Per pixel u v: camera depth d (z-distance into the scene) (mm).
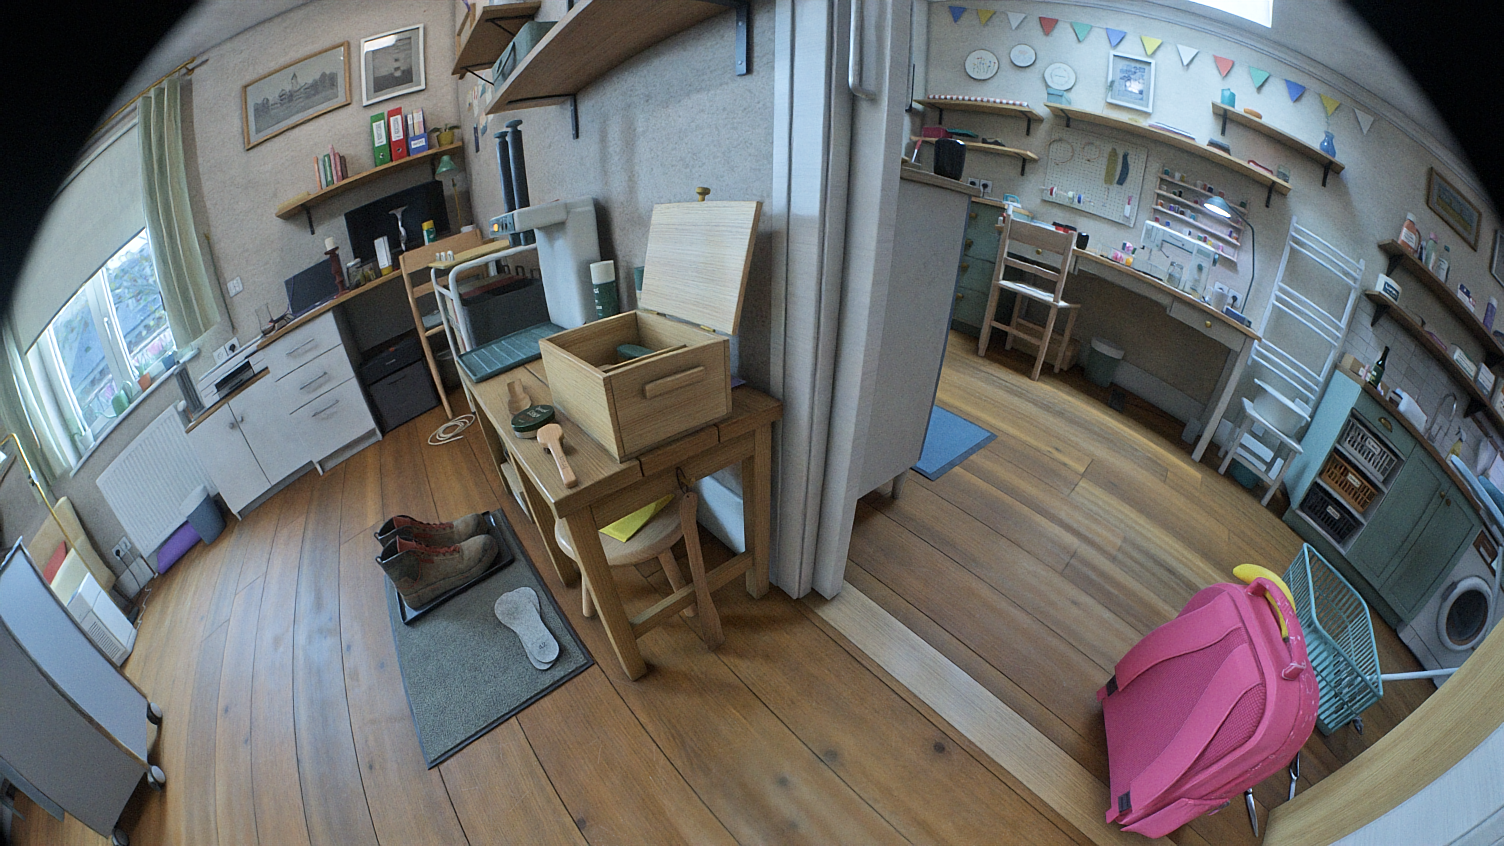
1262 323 1259
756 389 731
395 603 967
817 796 719
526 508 1148
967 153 2056
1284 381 1327
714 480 1038
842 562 944
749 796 718
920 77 1797
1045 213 1976
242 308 970
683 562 1093
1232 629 438
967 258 2190
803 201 468
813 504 837
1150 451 1646
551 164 861
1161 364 1955
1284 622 382
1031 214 2009
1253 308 1291
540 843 632
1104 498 1342
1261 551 1195
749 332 701
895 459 1097
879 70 315
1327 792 387
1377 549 866
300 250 1070
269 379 1124
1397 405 571
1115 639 933
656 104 518
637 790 716
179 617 838
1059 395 1959
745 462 775
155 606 850
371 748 699
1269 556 1177
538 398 736
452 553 978
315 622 910
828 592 992
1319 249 722
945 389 1854
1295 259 908
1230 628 441
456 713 778
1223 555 1165
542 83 497
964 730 797
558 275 892
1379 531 837
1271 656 372
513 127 552
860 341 597
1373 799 243
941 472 1378
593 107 618
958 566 1097
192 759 516
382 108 880
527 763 732
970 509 1258
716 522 1115
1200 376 1780
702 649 924
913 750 774
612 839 653
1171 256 1538
